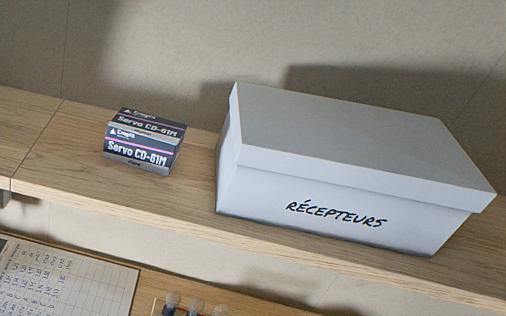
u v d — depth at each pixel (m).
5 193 0.827
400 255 0.511
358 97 0.607
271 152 0.464
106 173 0.572
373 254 0.507
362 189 0.470
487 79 0.554
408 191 0.460
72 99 0.718
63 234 0.914
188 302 0.844
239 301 0.858
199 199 0.551
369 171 0.455
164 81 0.661
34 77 0.711
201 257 0.856
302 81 0.612
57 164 0.576
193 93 0.661
